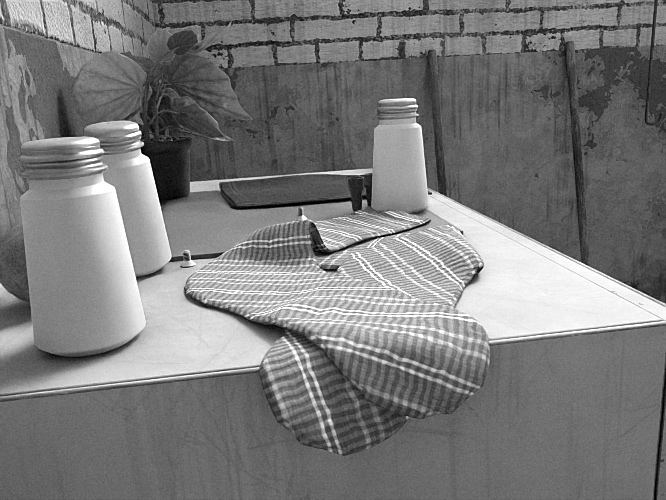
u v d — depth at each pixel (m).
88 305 0.305
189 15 1.698
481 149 1.907
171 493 0.299
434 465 0.317
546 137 1.928
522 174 1.947
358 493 0.314
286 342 0.307
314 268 0.430
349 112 1.821
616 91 1.924
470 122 1.881
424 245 0.439
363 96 1.816
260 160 1.818
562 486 0.331
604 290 0.368
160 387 0.285
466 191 1.934
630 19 1.878
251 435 0.297
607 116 1.940
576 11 1.849
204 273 0.436
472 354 0.294
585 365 0.315
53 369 0.303
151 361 0.305
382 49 1.794
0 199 0.519
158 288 0.423
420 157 0.585
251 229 0.572
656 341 0.317
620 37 1.888
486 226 0.547
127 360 0.308
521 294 0.369
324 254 0.468
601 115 1.936
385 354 0.288
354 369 0.284
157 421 0.289
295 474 0.306
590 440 0.327
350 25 1.765
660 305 0.345
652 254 2.084
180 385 0.286
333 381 0.286
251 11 1.718
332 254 0.467
